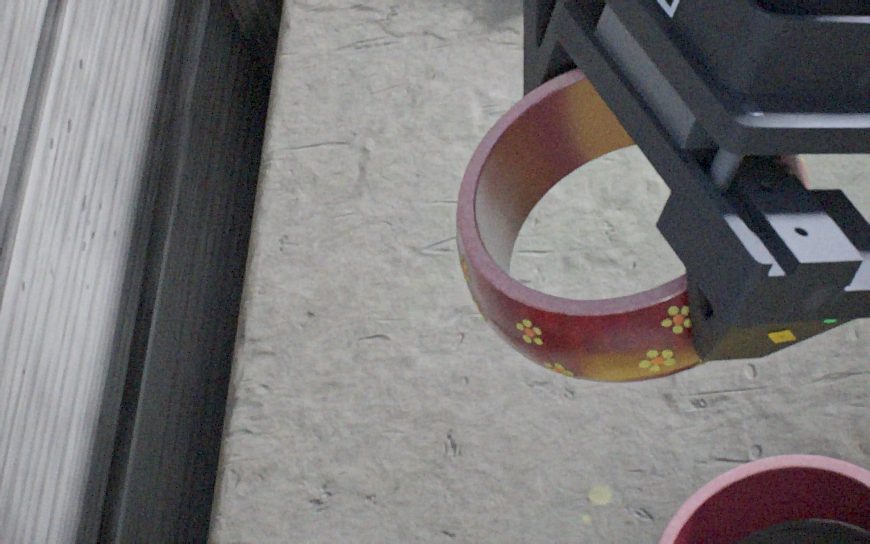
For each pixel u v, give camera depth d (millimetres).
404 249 790
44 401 806
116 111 902
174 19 976
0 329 781
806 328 506
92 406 844
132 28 930
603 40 513
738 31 475
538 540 703
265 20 1053
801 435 701
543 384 739
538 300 531
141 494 876
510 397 739
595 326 525
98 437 845
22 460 783
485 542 708
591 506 706
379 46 854
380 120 830
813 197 489
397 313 773
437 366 755
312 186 819
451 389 748
